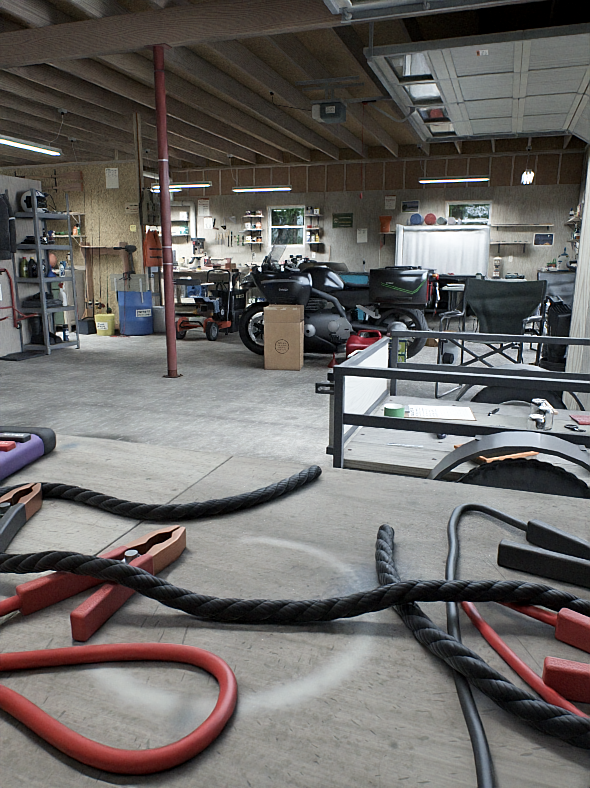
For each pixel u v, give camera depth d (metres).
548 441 1.685
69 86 7.211
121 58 6.223
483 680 0.257
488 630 0.304
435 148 11.418
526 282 4.606
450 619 0.313
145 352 6.872
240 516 0.450
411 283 5.625
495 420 2.518
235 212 12.985
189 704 0.261
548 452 1.614
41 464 0.560
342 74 7.174
